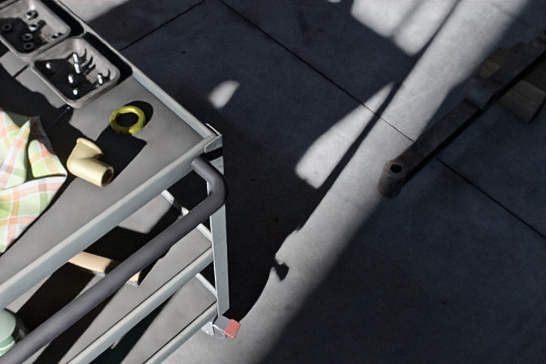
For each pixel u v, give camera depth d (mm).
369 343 1655
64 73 1046
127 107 1002
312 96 2128
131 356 1429
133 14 2332
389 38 2291
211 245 1274
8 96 1021
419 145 1737
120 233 1285
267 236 1826
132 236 1282
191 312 1491
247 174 1945
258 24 2317
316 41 2275
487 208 1896
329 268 1773
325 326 1678
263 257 1788
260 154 1989
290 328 1673
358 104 2113
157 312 1489
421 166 1776
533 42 1973
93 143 921
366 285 1747
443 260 1795
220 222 1173
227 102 2105
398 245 1819
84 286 1219
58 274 1232
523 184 1947
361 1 2400
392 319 1693
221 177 933
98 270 1202
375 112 2095
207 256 1245
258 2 2384
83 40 1059
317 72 2190
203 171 942
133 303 1202
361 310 1706
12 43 1082
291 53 2238
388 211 1882
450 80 2183
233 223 1847
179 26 2302
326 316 1694
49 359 1139
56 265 870
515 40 2300
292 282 1747
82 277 1229
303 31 2302
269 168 1959
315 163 1974
